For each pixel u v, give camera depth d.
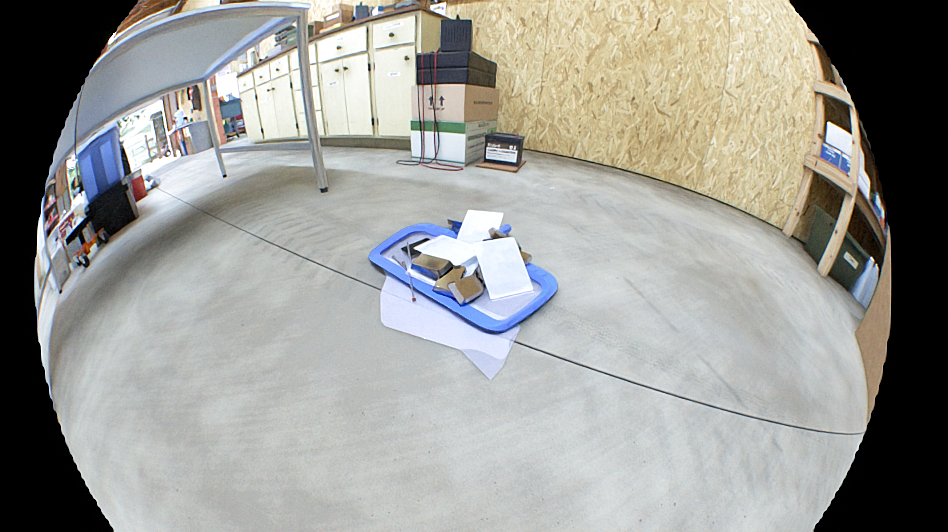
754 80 0.802
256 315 0.456
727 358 0.392
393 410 0.335
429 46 1.267
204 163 2.188
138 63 0.271
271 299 0.495
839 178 0.463
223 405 0.300
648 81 1.217
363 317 0.471
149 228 0.830
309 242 0.685
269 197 1.001
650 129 1.382
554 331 0.460
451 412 0.338
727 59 0.846
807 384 0.291
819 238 0.797
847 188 0.397
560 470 0.275
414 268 0.540
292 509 0.215
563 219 0.853
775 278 0.644
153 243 0.702
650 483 0.245
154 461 0.187
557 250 0.687
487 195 0.999
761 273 0.664
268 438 0.279
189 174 1.796
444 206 0.895
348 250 0.654
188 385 0.309
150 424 0.229
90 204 0.584
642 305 0.520
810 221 0.961
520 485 0.263
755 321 0.471
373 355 0.406
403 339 0.436
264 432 0.284
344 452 0.283
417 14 1.094
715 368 0.377
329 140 1.970
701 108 1.132
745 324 0.465
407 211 0.854
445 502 0.246
